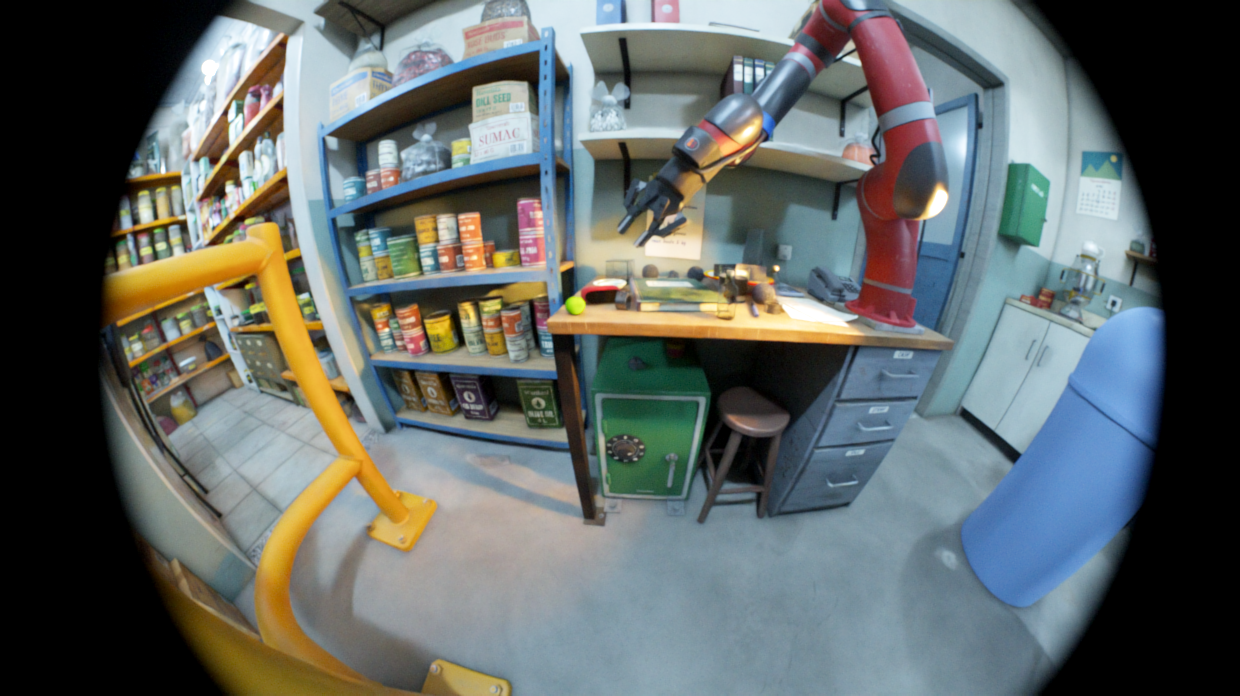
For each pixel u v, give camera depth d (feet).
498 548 2.389
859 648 1.249
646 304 1.863
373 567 1.821
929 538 1.953
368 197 2.221
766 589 1.986
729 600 1.943
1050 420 1.045
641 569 2.298
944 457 3.009
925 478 2.759
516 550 2.399
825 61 1.125
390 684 0.923
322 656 0.487
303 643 0.480
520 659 1.430
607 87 2.334
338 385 3.412
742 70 1.684
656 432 2.591
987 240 2.438
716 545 2.505
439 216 2.545
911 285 1.563
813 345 2.247
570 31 1.995
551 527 2.710
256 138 1.659
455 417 3.934
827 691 1.021
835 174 2.256
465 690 1.057
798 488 2.413
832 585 1.867
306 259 2.389
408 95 1.853
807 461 2.263
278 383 4.074
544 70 1.712
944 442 3.311
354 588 1.543
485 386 3.725
